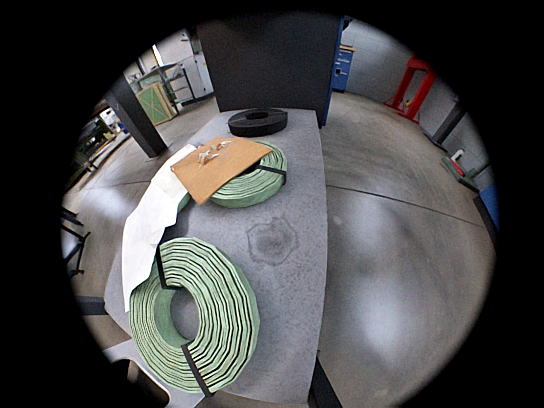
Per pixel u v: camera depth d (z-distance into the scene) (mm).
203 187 238
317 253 212
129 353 147
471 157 597
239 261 208
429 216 432
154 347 100
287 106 535
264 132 373
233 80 409
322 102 485
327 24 159
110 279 171
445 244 361
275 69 363
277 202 259
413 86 1131
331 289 332
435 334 205
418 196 488
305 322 164
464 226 396
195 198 228
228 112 555
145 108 981
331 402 85
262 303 179
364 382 185
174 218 218
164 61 799
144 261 159
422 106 1138
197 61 986
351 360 229
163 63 822
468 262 299
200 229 235
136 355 158
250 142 307
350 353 240
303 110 523
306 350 143
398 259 356
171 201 236
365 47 958
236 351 114
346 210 447
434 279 302
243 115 411
